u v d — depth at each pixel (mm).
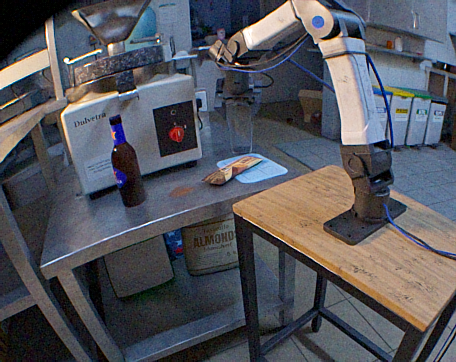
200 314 1048
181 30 2703
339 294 1346
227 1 4437
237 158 848
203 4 5331
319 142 2646
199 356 1152
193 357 1150
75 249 591
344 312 1278
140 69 566
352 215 572
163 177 793
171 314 1051
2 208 452
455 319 1233
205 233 1045
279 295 1087
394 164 2340
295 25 415
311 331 1219
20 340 924
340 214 574
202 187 733
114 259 958
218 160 850
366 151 467
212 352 1164
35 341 922
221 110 725
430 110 2435
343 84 426
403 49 2211
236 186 727
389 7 1551
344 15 341
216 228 1044
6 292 616
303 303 1316
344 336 1198
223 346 1181
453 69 2235
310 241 534
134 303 1089
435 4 1571
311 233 550
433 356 1116
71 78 667
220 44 566
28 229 817
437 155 2609
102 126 613
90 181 693
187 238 1046
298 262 1489
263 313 1061
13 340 923
